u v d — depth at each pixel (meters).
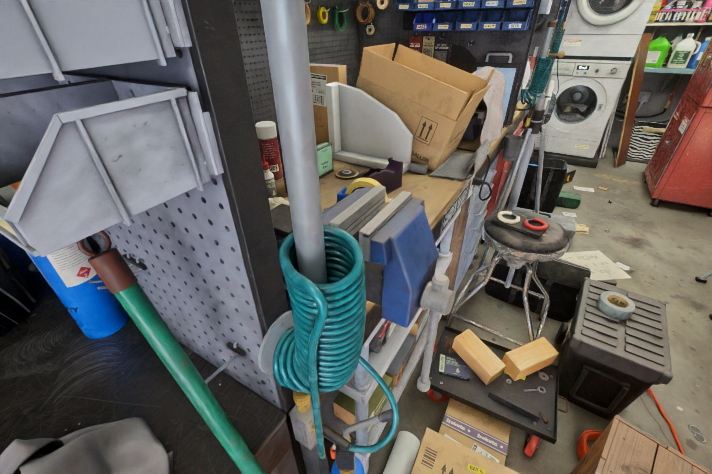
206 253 0.381
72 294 0.553
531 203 2.784
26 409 0.505
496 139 1.577
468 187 1.311
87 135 0.199
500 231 1.426
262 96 1.479
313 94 1.379
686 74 3.655
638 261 2.301
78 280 0.548
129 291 0.321
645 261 2.300
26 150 0.251
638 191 3.207
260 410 0.497
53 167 0.192
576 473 1.065
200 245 0.375
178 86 0.249
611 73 3.280
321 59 1.746
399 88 1.170
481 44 1.668
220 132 0.265
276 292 0.388
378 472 1.256
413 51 1.348
